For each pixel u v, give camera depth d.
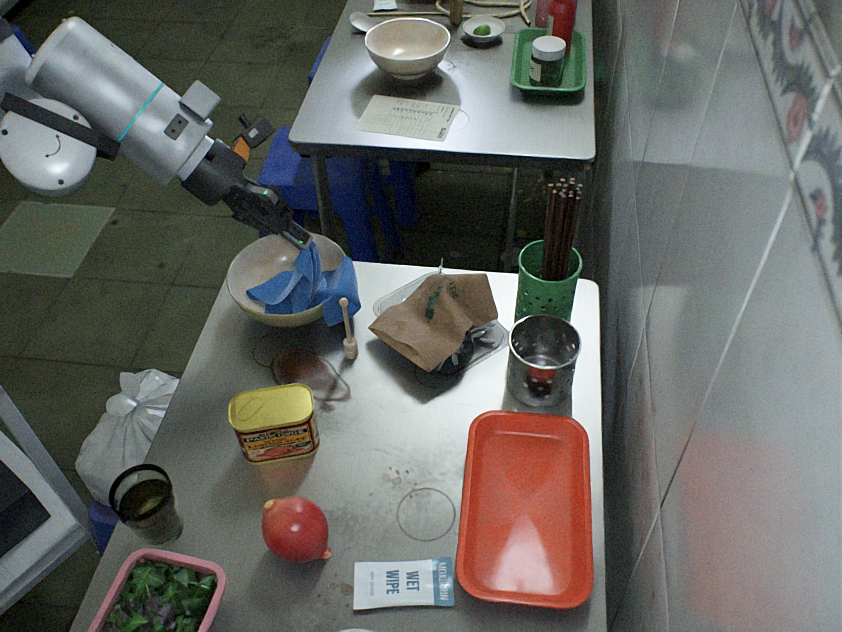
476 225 2.275
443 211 2.323
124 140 0.887
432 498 0.931
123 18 3.233
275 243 1.170
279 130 1.862
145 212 2.356
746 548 0.496
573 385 1.042
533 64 1.510
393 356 1.084
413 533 0.901
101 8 3.301
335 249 1.148
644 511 0.834
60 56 0.836
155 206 2.375
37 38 3.132
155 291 2.121
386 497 0.934
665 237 0.848
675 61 0.877
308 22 3.166
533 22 1.741
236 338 1.115
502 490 0.933
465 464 0.962
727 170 0.618
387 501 0.930
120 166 2.521
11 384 1.912
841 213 0.387
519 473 0.948
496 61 1.628
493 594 0.823
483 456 0.965
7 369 1.945
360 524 0.910
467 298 1.097
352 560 0.880
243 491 0.944
